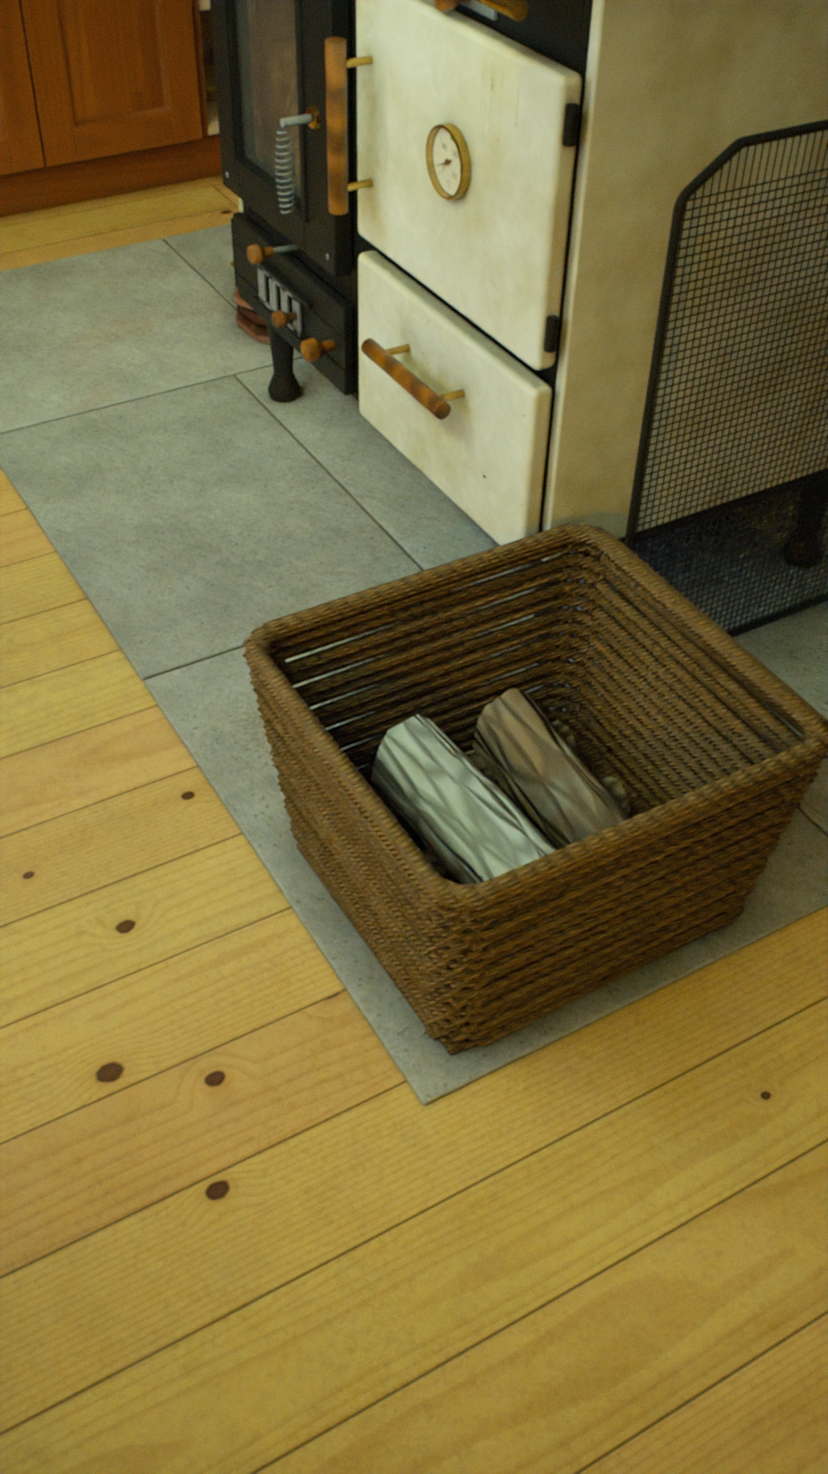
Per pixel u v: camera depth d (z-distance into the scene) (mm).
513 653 1513
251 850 1472
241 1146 1215
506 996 1237
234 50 1768
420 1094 1252
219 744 1583
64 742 1588
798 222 1438
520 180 1303
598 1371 1078
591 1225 1167
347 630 1381
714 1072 1280
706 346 1375
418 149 1444
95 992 1333
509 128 1291
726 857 1279
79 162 2673
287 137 1610
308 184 1695
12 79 2458
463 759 1383
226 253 2547
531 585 1476
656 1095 1261
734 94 1296
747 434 1488
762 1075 1279
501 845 1296
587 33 1196
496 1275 1133
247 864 1457
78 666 1687
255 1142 1218
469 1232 1160
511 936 1160
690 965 1364
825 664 1710
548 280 1328
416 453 1681
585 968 1286
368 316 1671
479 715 1535
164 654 1699
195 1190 1183
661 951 1361
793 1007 1336
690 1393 1067
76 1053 1282
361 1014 1320
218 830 1492
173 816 1506
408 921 1191
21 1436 1034
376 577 1823
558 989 1286
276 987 1341
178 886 1433
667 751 1450
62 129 2555
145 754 1576
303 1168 1201
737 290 1453
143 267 2497
